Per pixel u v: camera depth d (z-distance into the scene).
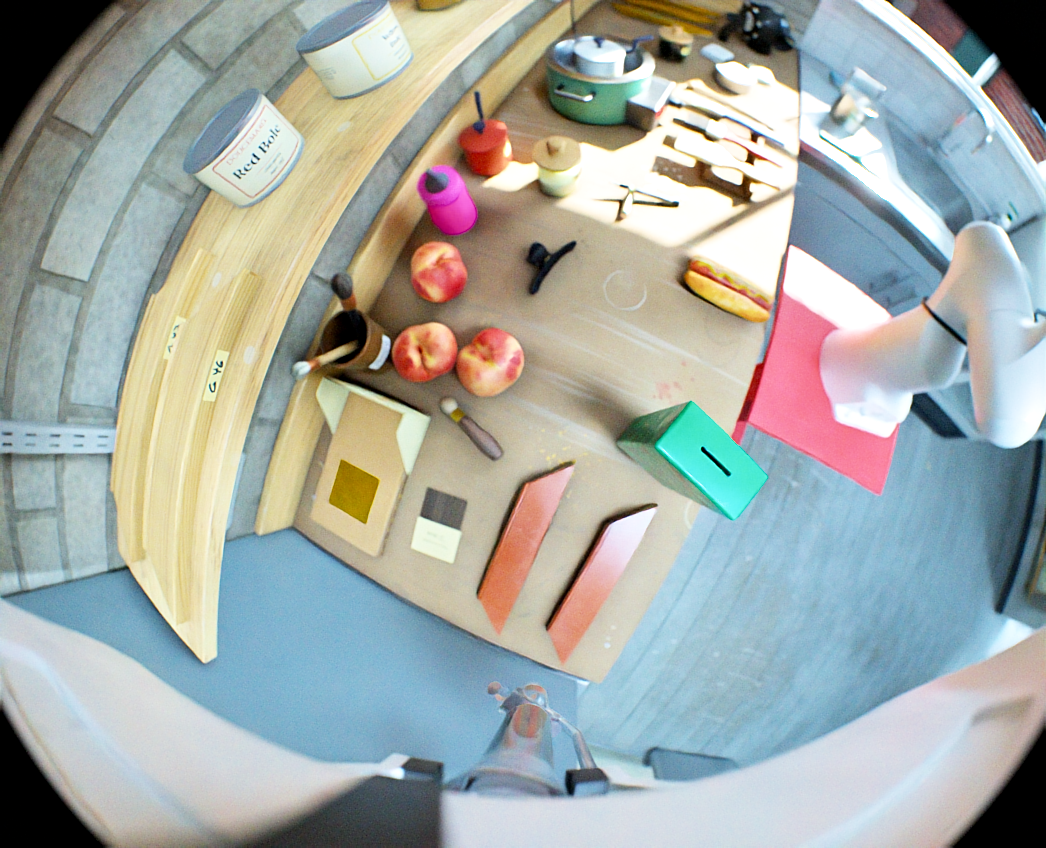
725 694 1.318
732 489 0.279
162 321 0.192
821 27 0.345
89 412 0.178
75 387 0.155
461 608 0.553
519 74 0.557
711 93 0.516
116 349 0.196
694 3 0.519
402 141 0.448
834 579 1.277
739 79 0.482
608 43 0.411
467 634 0.552
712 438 0.282
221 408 0.201
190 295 0.201
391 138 0.212
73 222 0.091
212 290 0.207
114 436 0.211
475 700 0.400
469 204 0.520
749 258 0.518
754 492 0.276
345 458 0.556
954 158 0.366
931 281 0.574
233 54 0.134
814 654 1.267
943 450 1.195
